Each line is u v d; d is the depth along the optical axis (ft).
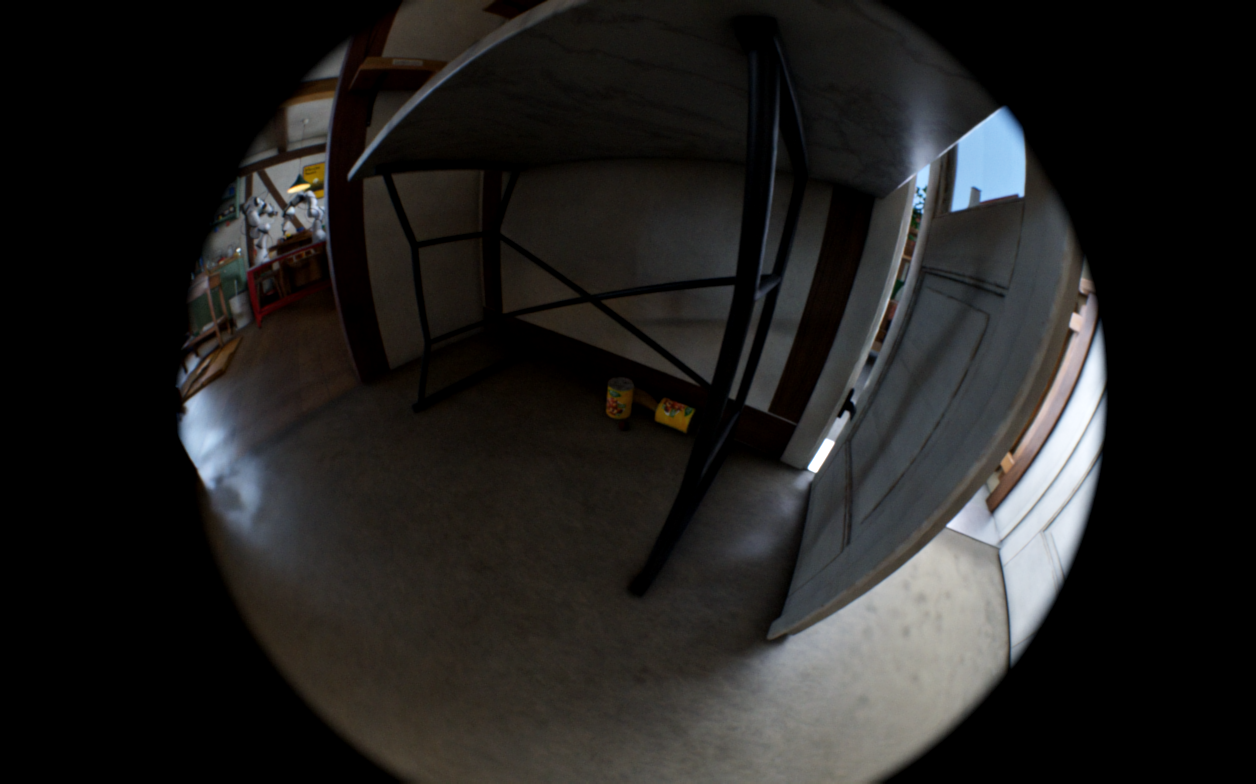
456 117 0.878
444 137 1.142
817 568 1.335
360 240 2.164
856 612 1.359
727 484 2.381
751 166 0.586
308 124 3.321
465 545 1.611
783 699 0.941
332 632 0.735
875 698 0.773
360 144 1.524
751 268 0.803
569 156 2.164
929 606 1.228
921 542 0.682
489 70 0.515
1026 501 1.304
